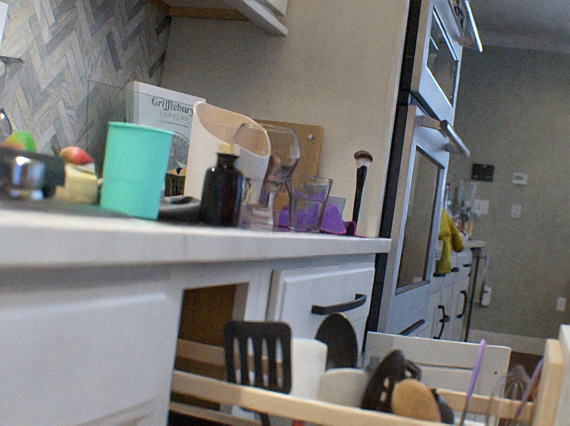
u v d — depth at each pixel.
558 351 0.834
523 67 6.798
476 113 6.869
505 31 6.752
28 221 0.510
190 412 1.044
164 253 0.712
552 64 6.733
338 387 0.827
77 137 1.663
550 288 6.553
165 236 0.710
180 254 0.745
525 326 6.575
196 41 1.990
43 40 1.498
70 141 1.640
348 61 1.880
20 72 1.439
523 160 6.722
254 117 1.928
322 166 1.871
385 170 1.847
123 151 0.841
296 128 1.846
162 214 0.957
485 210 6.762
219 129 1.343
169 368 0.841
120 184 0.840
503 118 6.803
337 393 0.827
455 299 3.898
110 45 1.744
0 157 0.684
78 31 1.612
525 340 6.549
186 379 0.854
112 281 0.705
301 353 0.986
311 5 1.918
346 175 1.854
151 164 0.850
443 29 2.172
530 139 6.724
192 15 1.976
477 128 6.854
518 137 6.753
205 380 0.848
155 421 0.818
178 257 0.741
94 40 1.677
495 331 6.638
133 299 0.711
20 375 0.541
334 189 1.858
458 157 6.873
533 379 0.899
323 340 1.010
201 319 1.095
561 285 6.531
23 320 0.542
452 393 0.957
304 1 1.924
